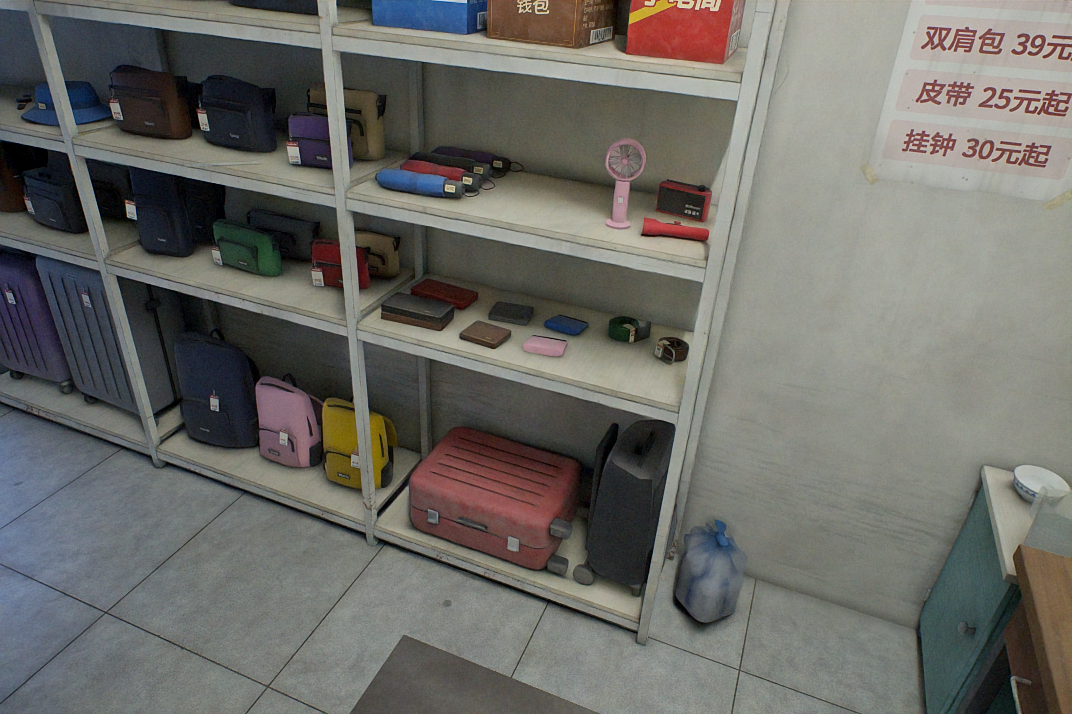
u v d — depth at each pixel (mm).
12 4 1949
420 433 2698
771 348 2011
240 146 2067
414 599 2259
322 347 2687
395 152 2144
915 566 2153
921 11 1532
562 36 1508
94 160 2564
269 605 2211
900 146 1663
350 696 1965
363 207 1814
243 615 2174
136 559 2340
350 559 2387
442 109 2059
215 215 2379
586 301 2167
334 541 2453
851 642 2205
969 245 1703
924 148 1646
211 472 2611
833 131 1702
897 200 1717
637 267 1603
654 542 2097
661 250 1575
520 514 2164
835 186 1755
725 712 1982
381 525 2391
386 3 1643
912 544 2123
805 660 2140
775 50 1635
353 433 2438
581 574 2196
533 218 1710
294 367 2797
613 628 2203
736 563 2159
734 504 2301
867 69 1618
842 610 2310
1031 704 1323
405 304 2026
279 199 2440
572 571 2261
